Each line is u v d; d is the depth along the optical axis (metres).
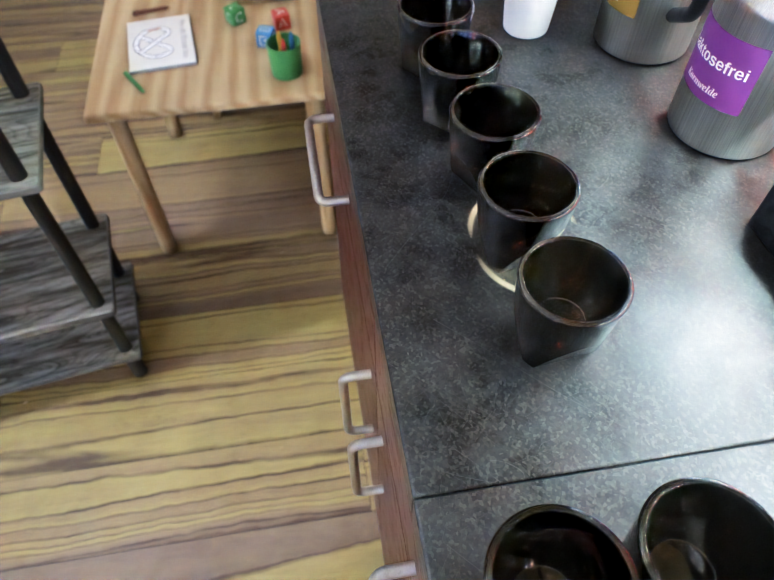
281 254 1.783
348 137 0.680
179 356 1.587
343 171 0.819
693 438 0.475
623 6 0.715
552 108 0.707
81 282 1.250
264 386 1.536
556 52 0.771
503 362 0.515
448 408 0.491
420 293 0.556
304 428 1.470
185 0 1.642
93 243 1.426
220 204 1.901
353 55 0.770
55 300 1.333
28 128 1.116
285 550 1.310
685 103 0.647
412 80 0.740
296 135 2.085
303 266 1.756
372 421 0.925
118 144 1.471
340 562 1.295
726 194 0.626
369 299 0.650
